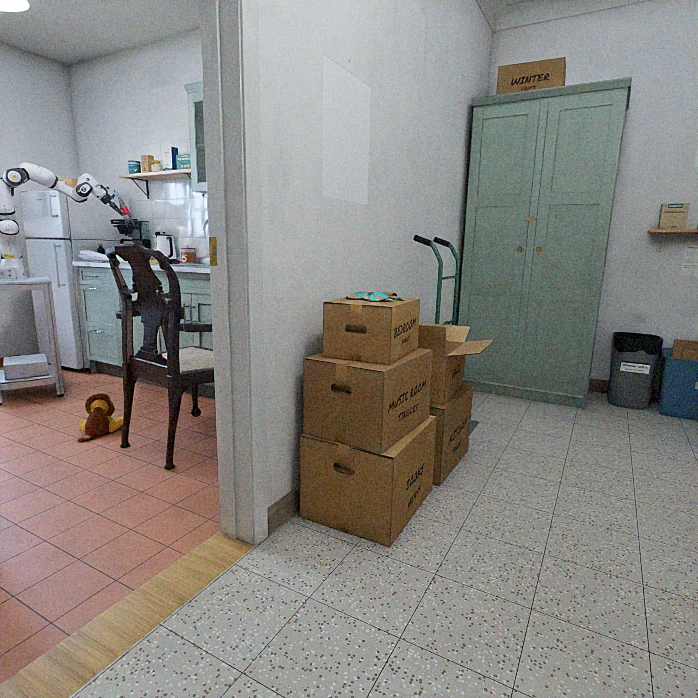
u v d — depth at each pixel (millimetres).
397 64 2216
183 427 2737
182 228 3813
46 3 3083
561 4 3277
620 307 3454
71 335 3748
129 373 2401
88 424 2569
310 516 1818
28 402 3110
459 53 2956
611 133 2841
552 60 3040
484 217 3296
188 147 3630
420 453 1861
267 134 1479
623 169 3298
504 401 3340
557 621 1351
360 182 2038
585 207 2983
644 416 3090
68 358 3827
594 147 2903
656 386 3430
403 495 1735
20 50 3822
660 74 3107
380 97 2107
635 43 3143
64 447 2435
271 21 1433
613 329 3501
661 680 1170
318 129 1718
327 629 1306
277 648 1240
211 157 1451
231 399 1587
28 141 3952
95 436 2556
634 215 3314
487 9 3309
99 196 3316
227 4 1326
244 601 1402
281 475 1778
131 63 3778
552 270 3141
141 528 1753
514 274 3257
